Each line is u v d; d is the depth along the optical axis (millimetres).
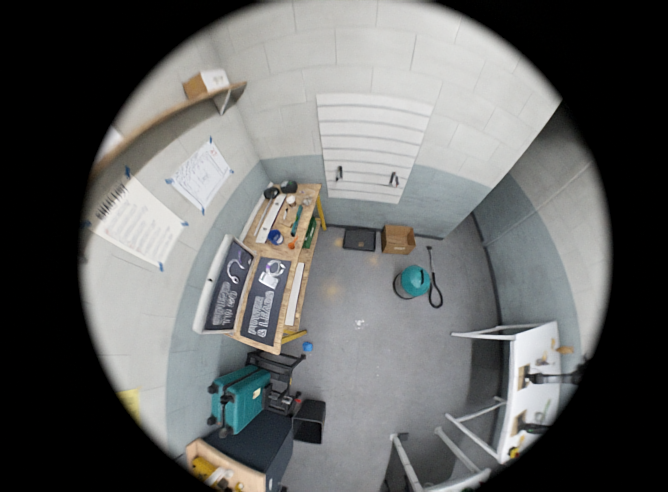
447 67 316
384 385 1183
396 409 1036
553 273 673
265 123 768
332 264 1821
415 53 303
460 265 1785
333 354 1356
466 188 1067
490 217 1746
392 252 1844
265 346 725
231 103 543
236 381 600
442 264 1799
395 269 1782
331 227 2072
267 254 1005
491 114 438
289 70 442
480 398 923
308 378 1227
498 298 1462
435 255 1862
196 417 359
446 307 1538
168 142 299
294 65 417
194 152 467
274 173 1246
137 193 236
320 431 800
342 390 1171
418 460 638
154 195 322
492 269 1671
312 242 1668
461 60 248
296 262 976
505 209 1414
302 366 1287
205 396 507
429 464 573
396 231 1879
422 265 1799
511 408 325
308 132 865
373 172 1148
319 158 1087
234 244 757
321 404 1037
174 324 452
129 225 227
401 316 1525
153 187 307
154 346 301
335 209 1712
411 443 788
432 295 1617
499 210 1537
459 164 880
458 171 941
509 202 1322
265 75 444
